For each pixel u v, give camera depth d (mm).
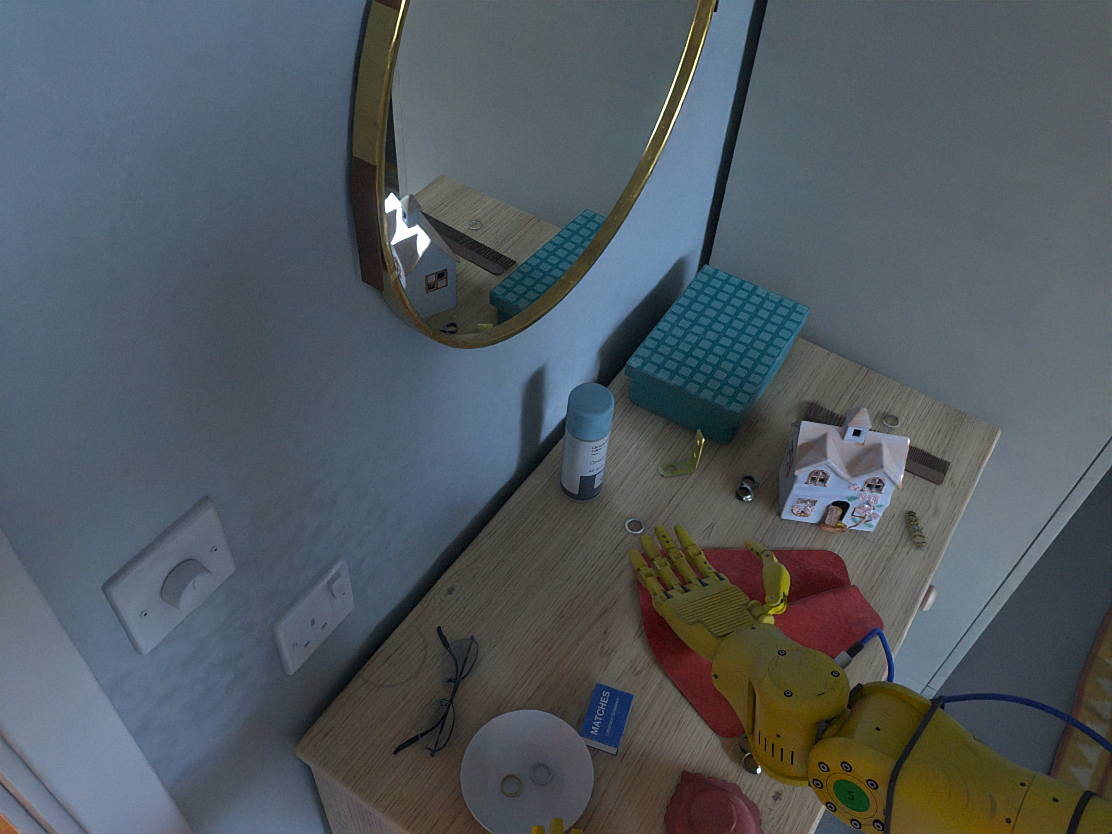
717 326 1222
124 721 698
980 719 1996
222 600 735
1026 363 1207
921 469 1173
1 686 550
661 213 1176
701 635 923
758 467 1166
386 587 982
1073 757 1947
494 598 1031
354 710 944
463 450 991
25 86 421
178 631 704
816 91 1139
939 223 1156
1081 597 2199
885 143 1132
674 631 955
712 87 1130
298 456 734
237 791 904
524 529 1090
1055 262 1108
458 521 1067
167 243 528
